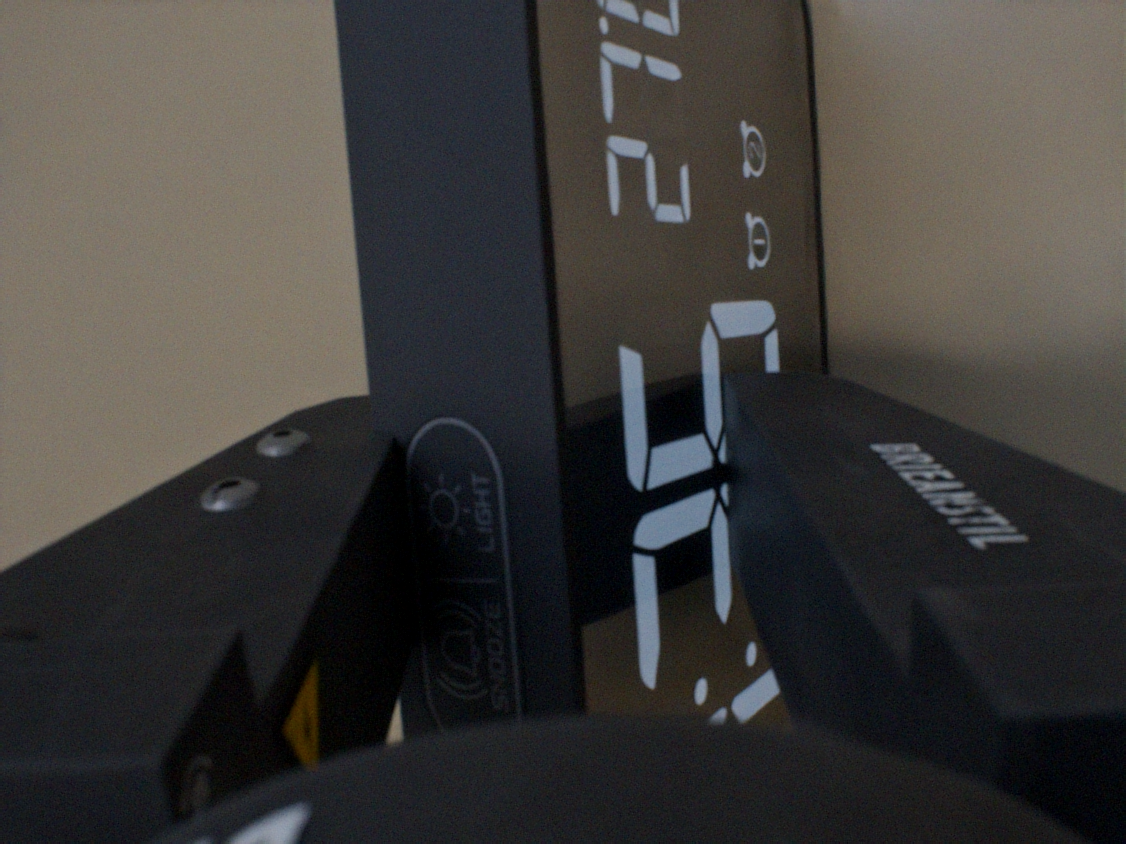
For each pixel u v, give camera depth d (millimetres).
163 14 251
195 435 267
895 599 70
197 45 244
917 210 145
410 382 108
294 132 226
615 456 109
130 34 262
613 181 108
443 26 99
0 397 339
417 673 114
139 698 52
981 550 76
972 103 138
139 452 287
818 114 152
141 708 51
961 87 139
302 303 233
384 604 100
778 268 144
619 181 109
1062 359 136
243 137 238
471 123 98
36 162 302
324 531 87
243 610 74
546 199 95
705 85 125
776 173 143
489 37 95
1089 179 131
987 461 94
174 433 274
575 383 102
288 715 66
